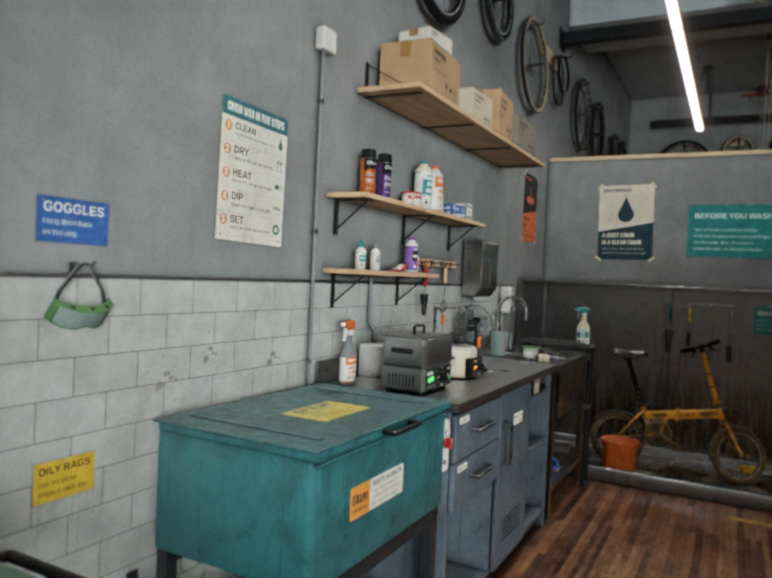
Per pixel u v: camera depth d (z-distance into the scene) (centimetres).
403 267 291.3
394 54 284.8
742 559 332.7
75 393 166.9
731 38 694.4
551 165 560.9
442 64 289.2
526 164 432.3
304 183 250.2
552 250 559.9
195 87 198.4
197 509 170.6
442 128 339.7
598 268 542.3
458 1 347.7
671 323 514.7
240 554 163.9
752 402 488.5
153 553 192.5
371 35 288.9
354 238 284.8
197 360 204.4
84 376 168.9
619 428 531.8
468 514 284.6
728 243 498.2
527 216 514.1
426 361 245.3
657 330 519.3
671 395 514.2
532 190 522.8
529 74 500.3
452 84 301.3
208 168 204.9
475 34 398.0
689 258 510.7
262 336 232.0
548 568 311.3
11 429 152.4
